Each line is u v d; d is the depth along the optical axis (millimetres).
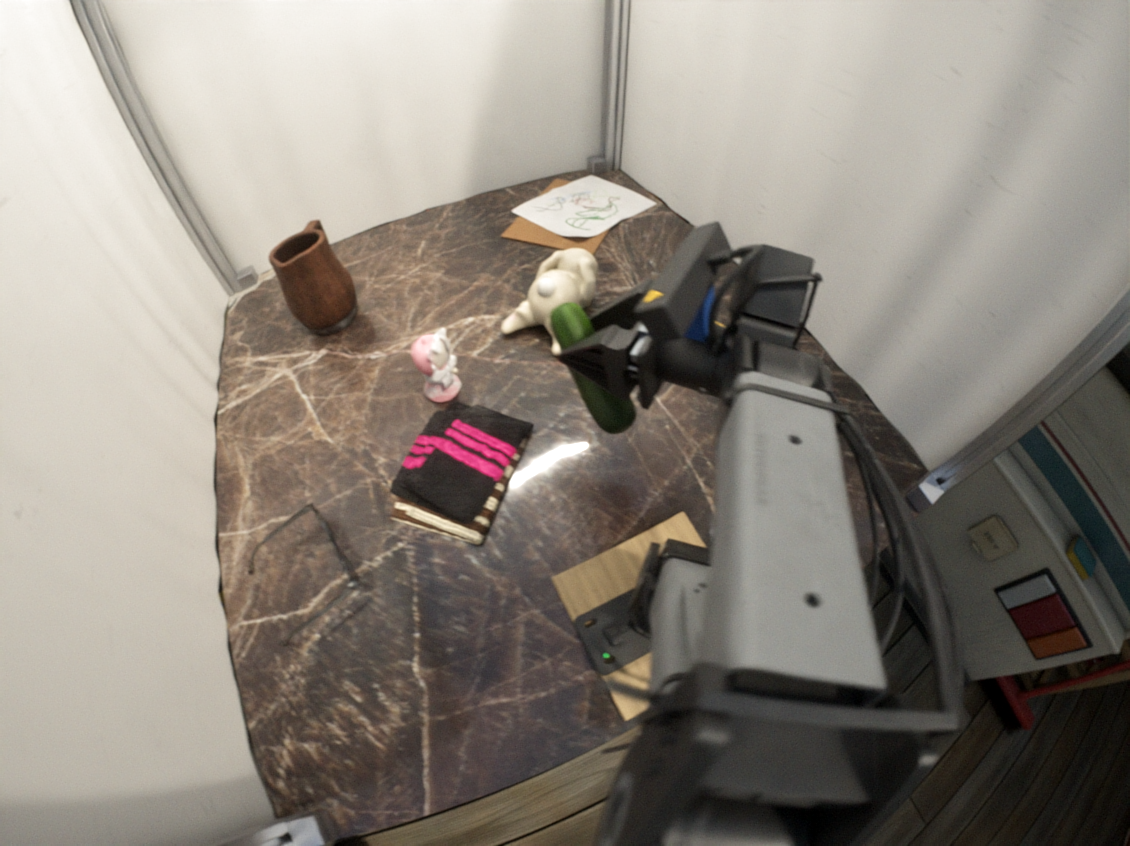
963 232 392
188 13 393
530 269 822
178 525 441
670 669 204
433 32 647
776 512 164
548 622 473
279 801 331
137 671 265
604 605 466
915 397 556
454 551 521
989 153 312
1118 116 156
